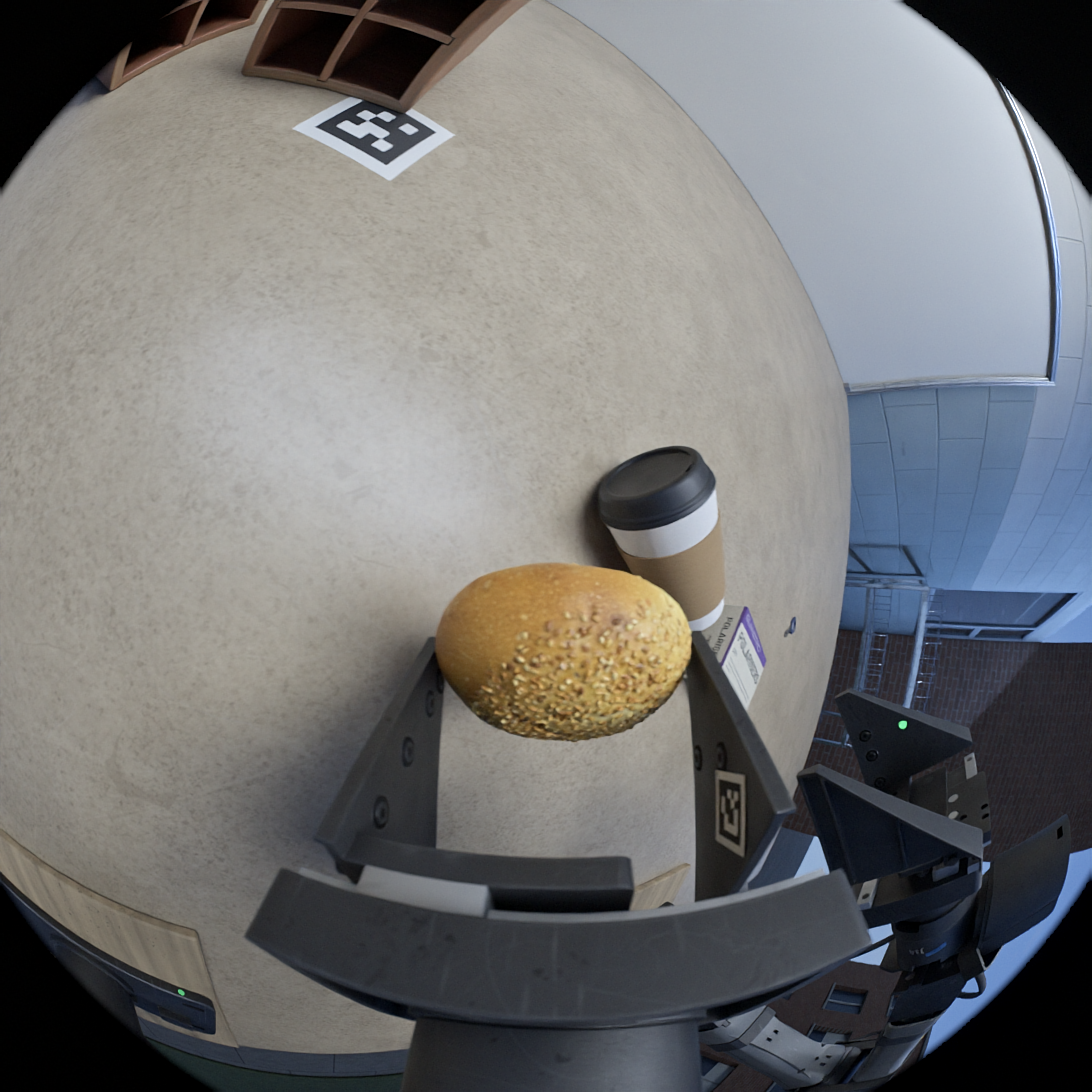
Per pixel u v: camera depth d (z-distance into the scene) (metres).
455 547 0.179
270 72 0.069
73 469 0.072
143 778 0.083
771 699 0.459
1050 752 1.045
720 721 0.088
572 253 0.223
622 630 0.094
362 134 0.127
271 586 0.129
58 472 0.067
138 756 0.084
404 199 0.151
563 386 0.218
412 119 0.142
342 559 0.148
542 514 0.210
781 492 0.447
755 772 0.065
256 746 0.120
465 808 0.180
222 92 0.059
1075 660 1.147
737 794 0.071
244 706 0.119
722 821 0.076
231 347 0.113
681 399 0.296
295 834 0.124
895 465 1.154
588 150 0.237
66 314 0.054
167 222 0.078
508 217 0.191
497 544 0.193
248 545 0.124
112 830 0.062
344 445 0.147
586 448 0.230
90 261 0.055
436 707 0.117
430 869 0.053
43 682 0.055
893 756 0.148
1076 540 0.635
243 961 0.080
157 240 0.078
